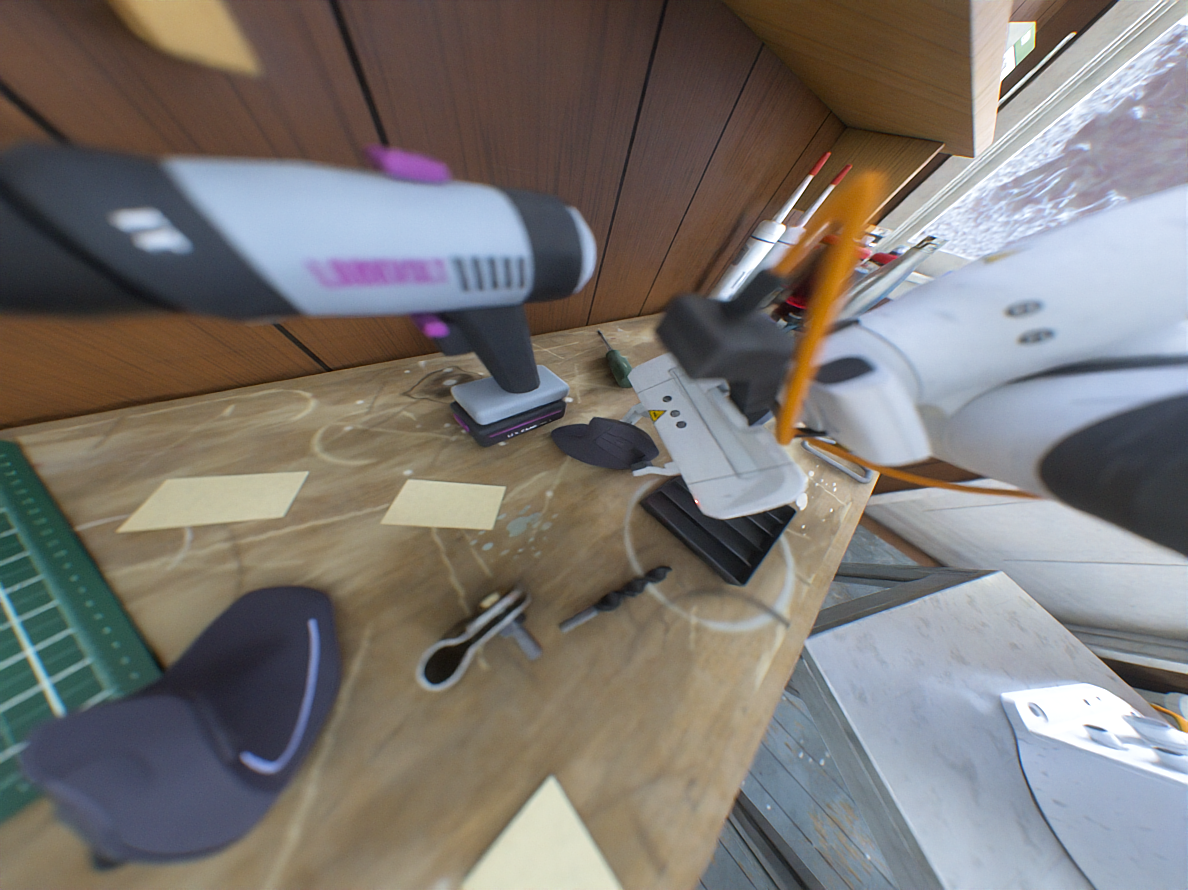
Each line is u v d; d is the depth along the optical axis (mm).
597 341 437
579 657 163
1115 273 97
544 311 399
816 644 250
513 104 199
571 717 146
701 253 495
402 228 85
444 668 134
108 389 209
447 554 187
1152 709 268
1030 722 232
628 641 173
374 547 182
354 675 141
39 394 191
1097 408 98
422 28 153
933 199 658
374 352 305
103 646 130
